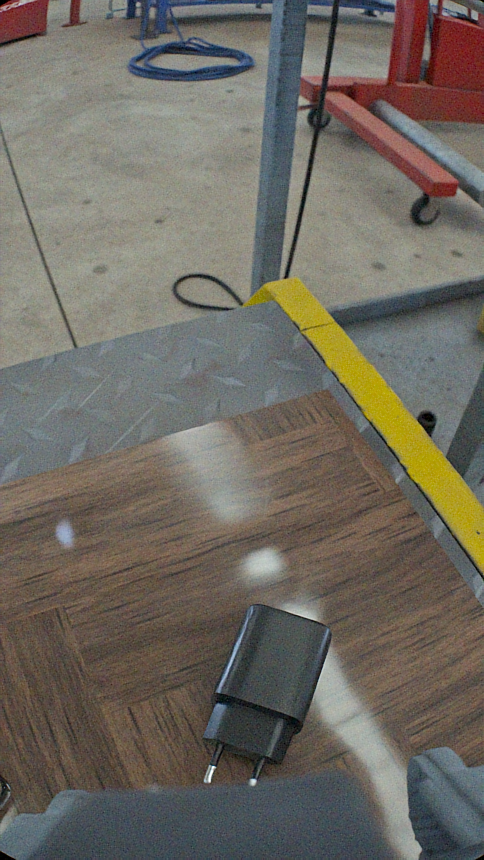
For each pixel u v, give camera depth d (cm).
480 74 190.1
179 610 31.0
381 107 183.6
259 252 82.9
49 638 29.4
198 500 35.6
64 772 24.9
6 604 30.4
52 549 32.8
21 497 34.8
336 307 98.4
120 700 27.6
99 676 28.3
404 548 34.2
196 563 32.9
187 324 45.8
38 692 27.4
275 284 49.8
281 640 27.2
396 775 25.7
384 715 27.8
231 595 31.8
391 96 188.0
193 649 29.7
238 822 5.2
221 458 37.7
